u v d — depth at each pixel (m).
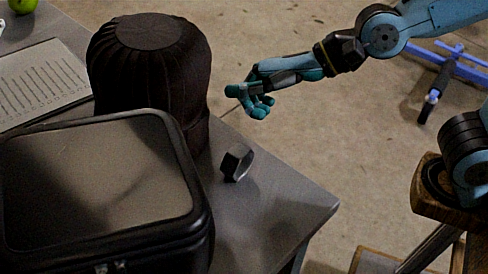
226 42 2.667
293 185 0.836
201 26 2.748
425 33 0.721
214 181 0.819
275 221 0.778
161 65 0.691
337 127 2.296
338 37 0.741
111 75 0.690
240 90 0.749
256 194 0.812
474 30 3.168
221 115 2.250
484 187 0.976
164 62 0.696
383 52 0.730
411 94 2.560
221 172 0.835
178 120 0.756
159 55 0.696
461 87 2.673
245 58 2.585
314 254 1.784
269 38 2.751
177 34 0.734
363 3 3.202
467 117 0.978
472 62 2.877
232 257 0.720
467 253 1.030
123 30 0.723
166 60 0.699
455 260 1.310
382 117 2.393
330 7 3.100
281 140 2.185
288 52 2.677
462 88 2.667
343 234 1.865
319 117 2.329
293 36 2.798
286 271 0.914
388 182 2.090
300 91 2.449
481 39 3.096
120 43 0.702
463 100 2.589
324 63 0.749
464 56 2.606
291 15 2.963
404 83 2.621
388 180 2.098
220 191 0.806
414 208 1.040
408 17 0.710
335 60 0.746
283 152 2.134
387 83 2.599
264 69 0.757
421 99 2.541
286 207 0.801
